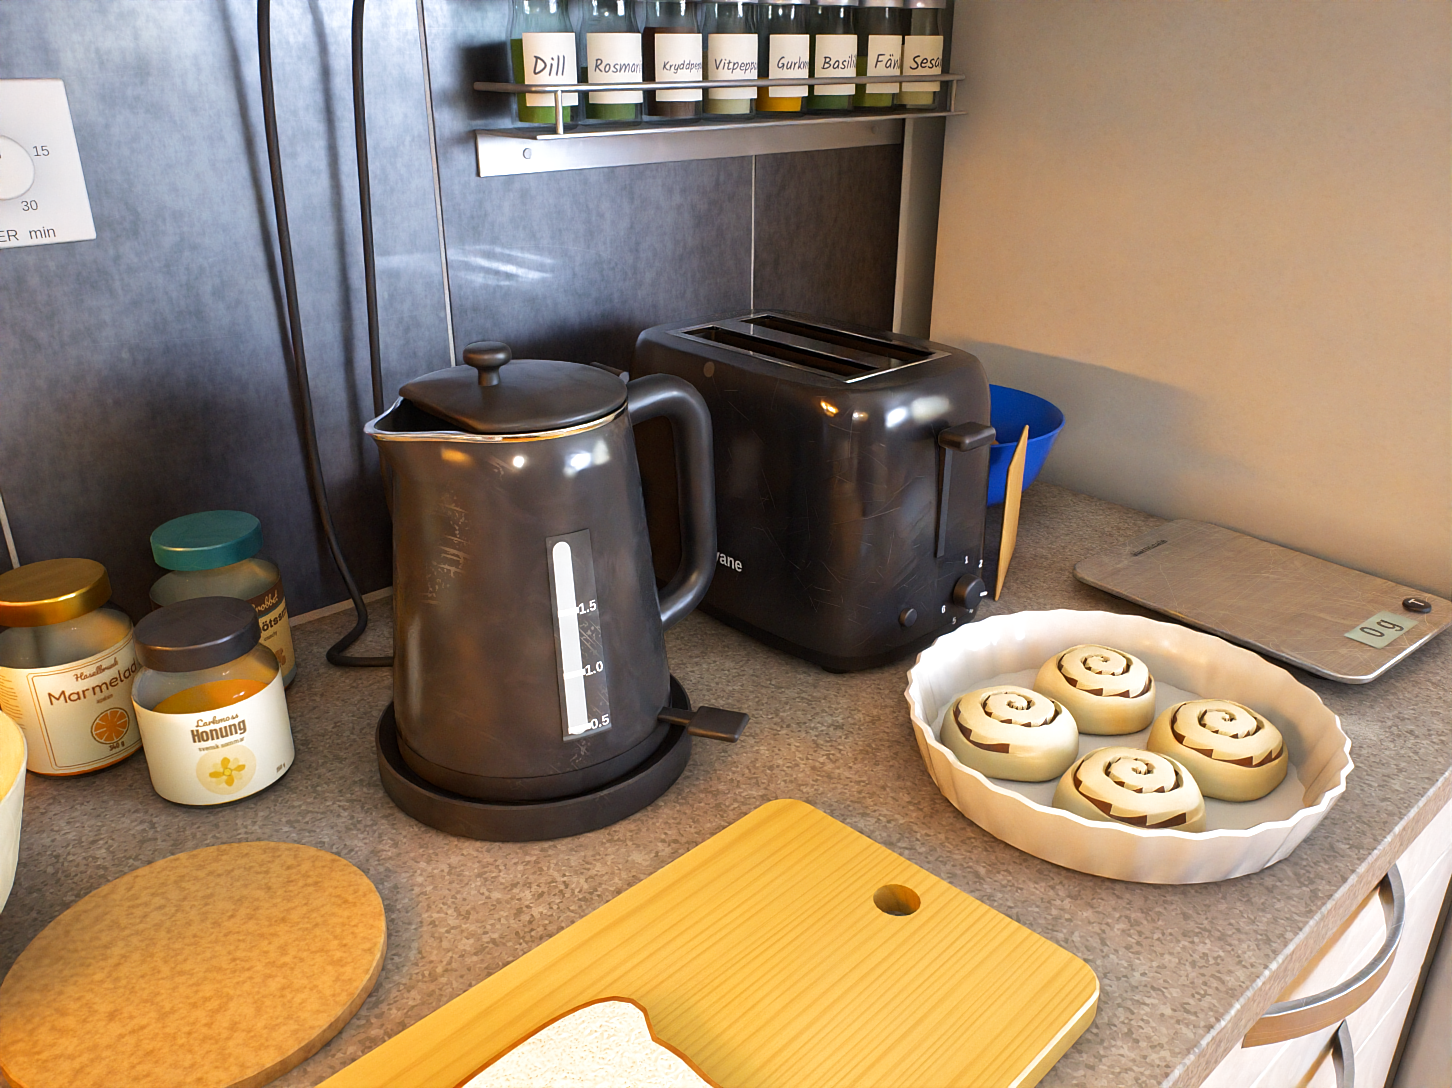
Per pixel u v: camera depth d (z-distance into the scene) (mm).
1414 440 853
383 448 548
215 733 601
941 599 771
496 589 560
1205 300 941
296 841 597
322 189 743
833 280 1093
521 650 570
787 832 579
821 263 1075
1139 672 691
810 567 731
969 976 490
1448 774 654
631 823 611
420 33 757
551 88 745
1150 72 925
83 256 662
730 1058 450
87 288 669
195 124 681
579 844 595
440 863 581
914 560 738
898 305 1171
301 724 699
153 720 597
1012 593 867
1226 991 503
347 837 600
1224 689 708
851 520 707
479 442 539
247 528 692
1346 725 700
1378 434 870
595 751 601
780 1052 453
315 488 795
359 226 767
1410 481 862
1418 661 772
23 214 625
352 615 832
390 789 624
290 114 716
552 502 553
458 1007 474
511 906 552
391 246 786
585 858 585
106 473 706
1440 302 816
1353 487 894
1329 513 913
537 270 870
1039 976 490
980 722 640
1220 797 617
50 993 488
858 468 695
